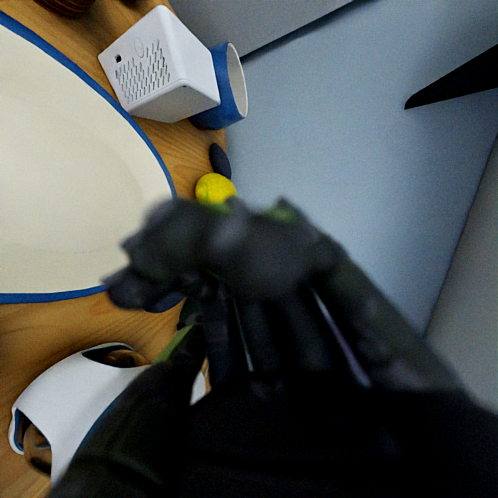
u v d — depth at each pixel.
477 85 0.204
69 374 0.098
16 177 0.097
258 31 0.258
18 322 0.105
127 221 0.160
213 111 0.215
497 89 0.210
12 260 0.096
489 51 0.169
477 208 0.236
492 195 0.218
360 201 0.301
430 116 0.239
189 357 0.055
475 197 0.240
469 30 0.206
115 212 0.150
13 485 0.107
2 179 0.093
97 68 0.134
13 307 0.102
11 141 0.095
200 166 0.272
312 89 0.284
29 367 0.110
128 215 0.161
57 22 0.112
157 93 0.133
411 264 0.296
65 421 0.090
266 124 0.328
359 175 0.291
